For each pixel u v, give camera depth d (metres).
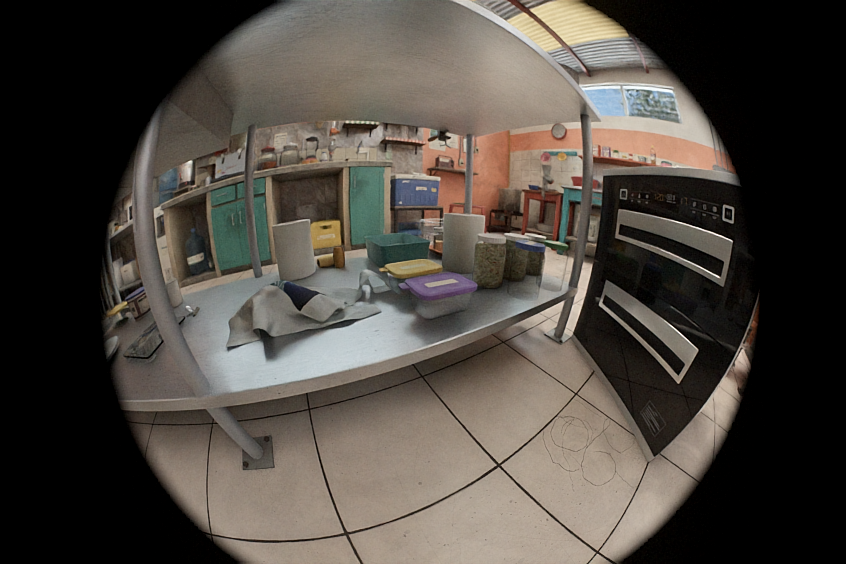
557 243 0.581
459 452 0.368
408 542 0.179
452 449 0.376
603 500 0.177
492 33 0.176
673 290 0.262
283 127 1.529
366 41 0.206
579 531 0.136
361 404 0.481
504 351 0.694
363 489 0.274
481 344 0.734
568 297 0.636
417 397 0.517
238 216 1.294
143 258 0.083
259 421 0.357
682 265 0.230
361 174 1.772
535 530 0.174
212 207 1.115
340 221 2.117
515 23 0.821
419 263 0.615
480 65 0.308
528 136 2.729
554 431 0.385
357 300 0.530
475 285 0.462
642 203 0.338
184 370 0.152
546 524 0.179
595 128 1.703
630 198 0.382
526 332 0.798
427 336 0.400
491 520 0.215
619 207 0.439
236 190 1.208
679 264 0.239
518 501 0.243
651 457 0.196
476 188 3.165
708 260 0.154
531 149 2.787
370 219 1.997
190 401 0.160
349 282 0.644
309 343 0.356
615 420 0.358
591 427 0.365
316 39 0.157
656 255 0.316
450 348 0.404
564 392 0.496
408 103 0.570
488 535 0.185
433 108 0.617
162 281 0.122
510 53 0.233
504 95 0.451
